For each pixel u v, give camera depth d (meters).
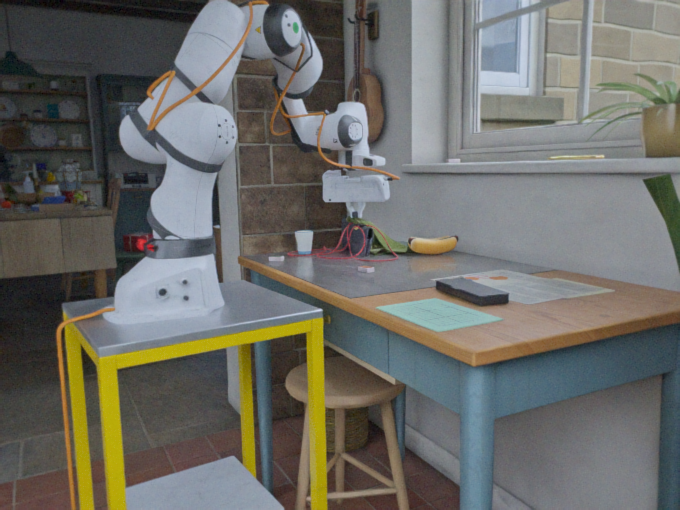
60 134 6.327
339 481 1.713
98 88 6.390
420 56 1.919
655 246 1.216
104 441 0.935
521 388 0.908
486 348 0.814
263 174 2.201
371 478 1.902
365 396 1.372
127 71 6.600
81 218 3.503
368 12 2.115
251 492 1.246
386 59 2.038
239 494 1.240
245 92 2.126
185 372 2.926
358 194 1.685
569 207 1.400
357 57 2.052
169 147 1.051
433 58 1.943
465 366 0.860
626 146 1.420
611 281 1.247
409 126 1.950
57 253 3.467
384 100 2.071
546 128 1.644
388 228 2.120
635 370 1.032
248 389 1.443
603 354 0.987
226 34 1.140
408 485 1.861
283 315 1.078
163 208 1.086
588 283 1.231
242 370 1.429
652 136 1.205
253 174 2.183
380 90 2.046
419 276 1.335
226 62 1.088
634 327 0.953
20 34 6.094
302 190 2.279
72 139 6.254
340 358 1.636
